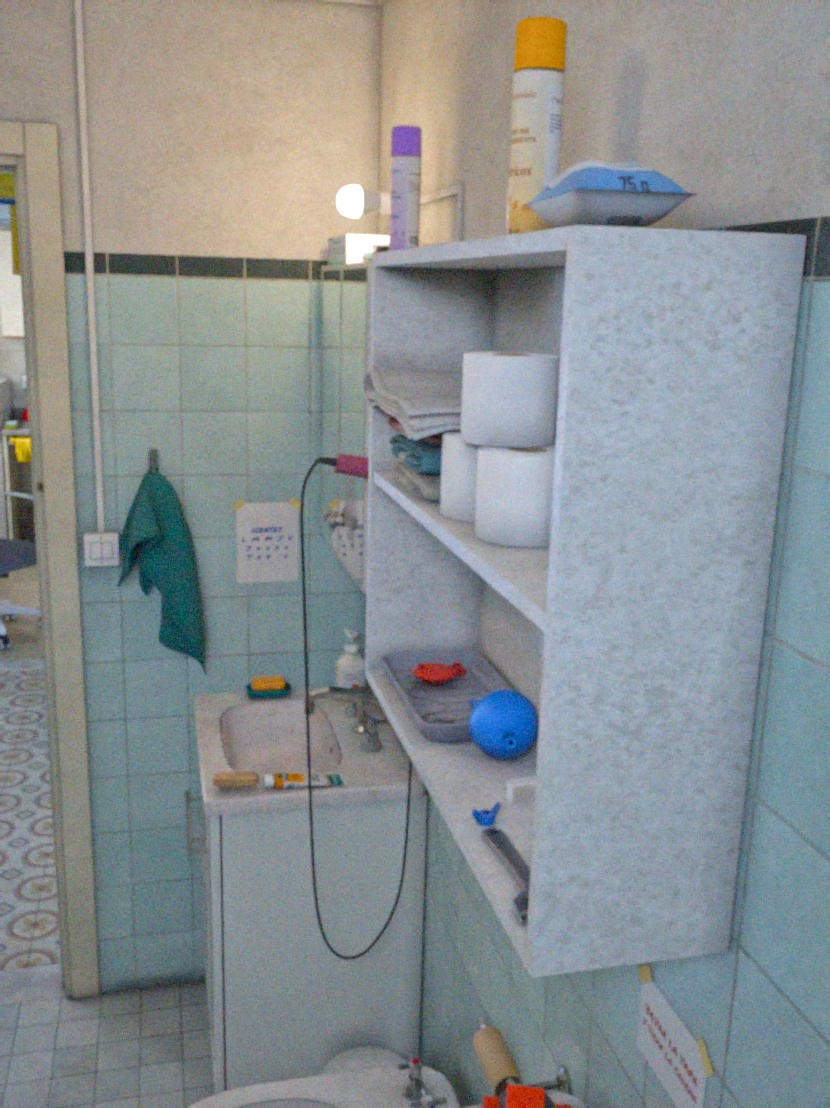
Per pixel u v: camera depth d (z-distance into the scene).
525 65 1.145
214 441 2.529
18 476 7.242
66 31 2.254
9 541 5.525
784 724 0.920
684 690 0.941
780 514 0.917
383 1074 1.993
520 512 1.149
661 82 1.104
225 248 2.432
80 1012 2.718
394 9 2.260
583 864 0.959
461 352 1.622
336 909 2.191
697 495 0.898
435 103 1.964
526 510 1.148
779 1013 0.942
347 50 2.394
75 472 2.471
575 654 0.907
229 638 2.652
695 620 0.927
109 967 2.786
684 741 0.954
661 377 0.865
